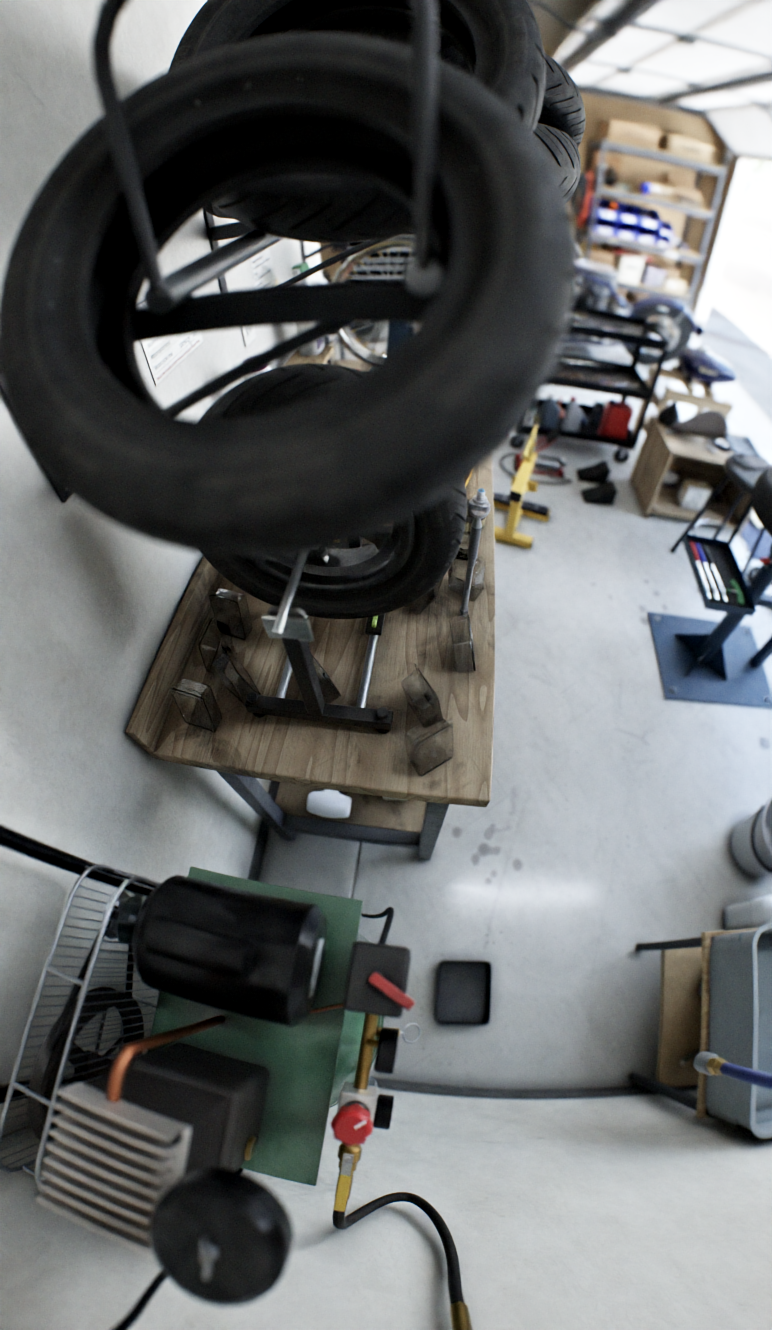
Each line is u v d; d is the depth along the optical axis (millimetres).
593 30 1202
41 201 207
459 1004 1231
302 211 354
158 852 858
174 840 923
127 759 750
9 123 257
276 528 260
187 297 326
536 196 196
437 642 900
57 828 572
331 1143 646
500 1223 402
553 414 2540
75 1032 380
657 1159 548
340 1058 541
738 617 1574
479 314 220
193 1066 409
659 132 2665
